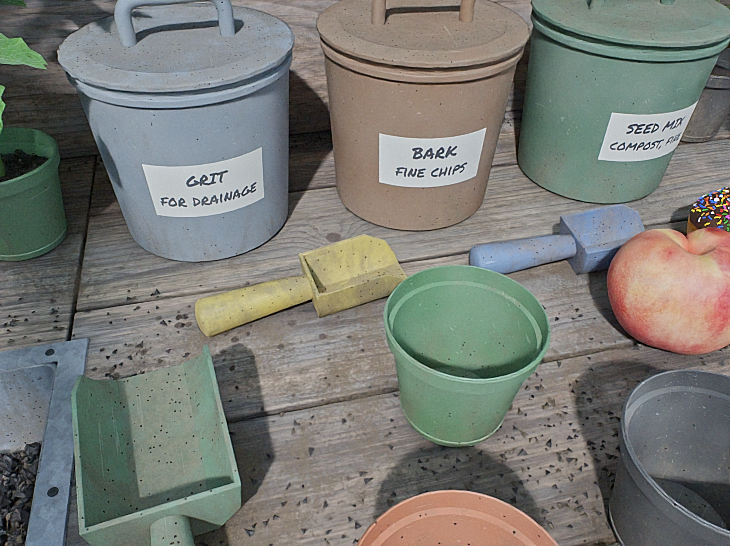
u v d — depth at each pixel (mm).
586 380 412
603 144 529
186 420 367
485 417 345
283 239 526
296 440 374
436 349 406
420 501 263
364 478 355
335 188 587
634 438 328
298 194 579
